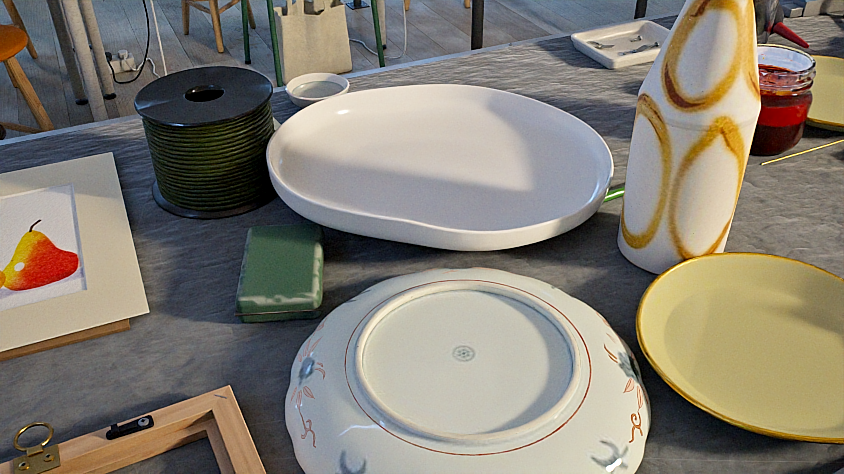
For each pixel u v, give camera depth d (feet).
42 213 2.040
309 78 2.624
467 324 1.558
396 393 1.408
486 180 2.106
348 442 1.333
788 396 1.472
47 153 2.330
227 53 10.682
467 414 1.365
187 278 1.827
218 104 1.966
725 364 1.544
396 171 2.125
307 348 1.548
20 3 12.499
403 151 2.233
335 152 2.193
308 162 2.112
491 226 1.896
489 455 1.289
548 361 1.471
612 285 1.788
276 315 1.675
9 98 9.571
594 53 2.816
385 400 1.395
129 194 2.135
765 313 1.667
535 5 12.151
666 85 1.593
